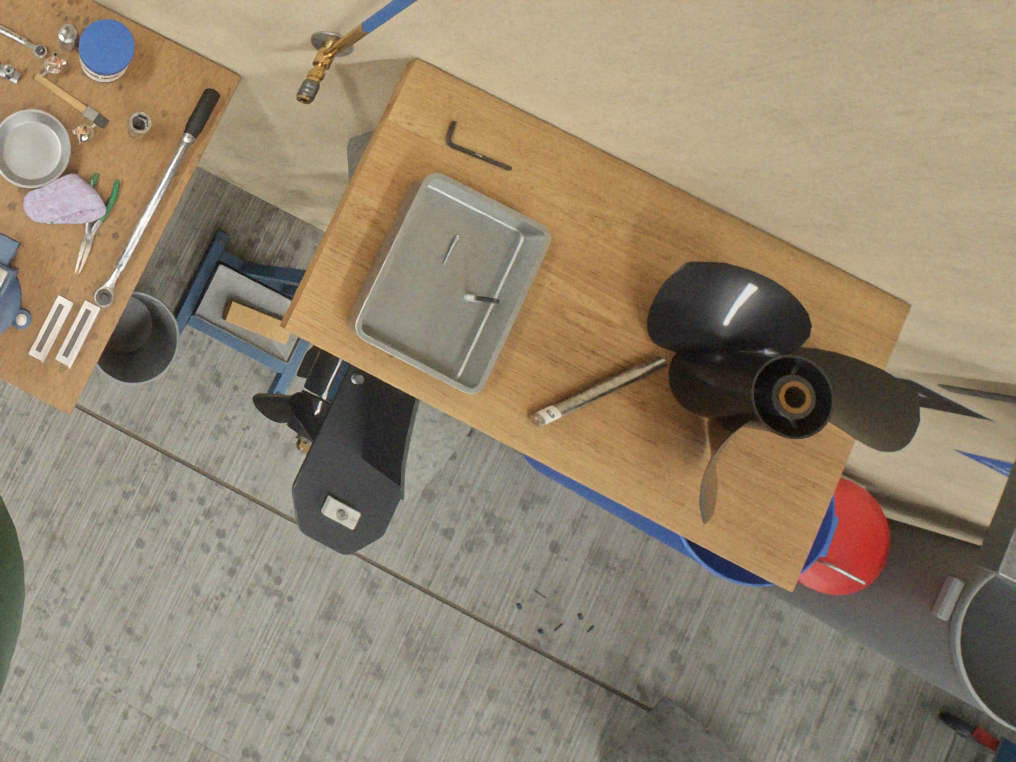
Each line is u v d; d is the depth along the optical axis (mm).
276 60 971
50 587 1889
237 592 1888
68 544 1898
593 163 755
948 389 897
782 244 748
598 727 1861
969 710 1866
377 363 737
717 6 490
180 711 1863
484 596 1888
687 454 730
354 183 756
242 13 882
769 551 722
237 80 1087
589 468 729
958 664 1374
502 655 1876
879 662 1876
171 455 1923
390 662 1874
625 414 733
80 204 1037
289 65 965
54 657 1874
